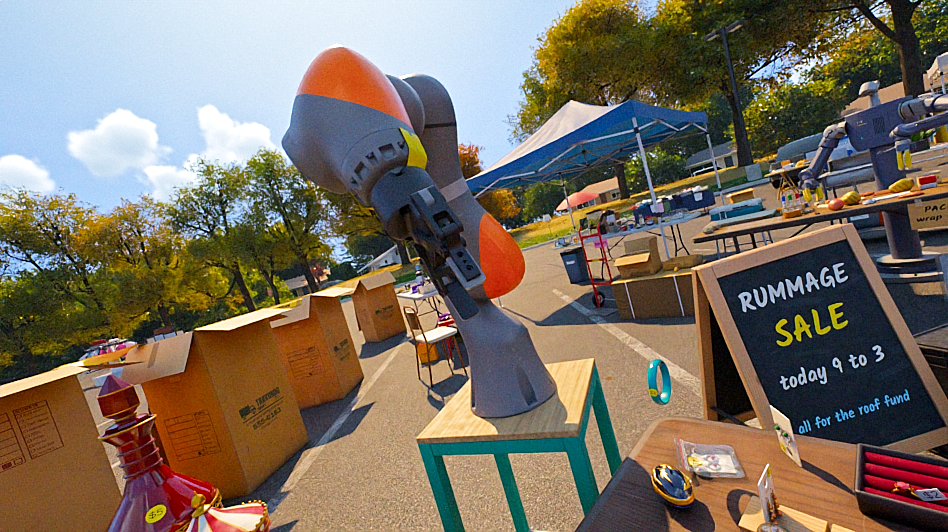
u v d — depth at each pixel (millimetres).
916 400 1247
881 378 1254
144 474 594
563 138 4897
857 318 1287
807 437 618
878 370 1259
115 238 33985
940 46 47379
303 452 2900
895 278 2921
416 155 411
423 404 3164
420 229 380
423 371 4099
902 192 2472
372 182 402
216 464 2507
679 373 2436
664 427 740
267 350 2917
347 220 35599
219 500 645
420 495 1950
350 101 405
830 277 1309
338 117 403
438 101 782
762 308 1279
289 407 2978
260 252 31199
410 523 1765
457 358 4223
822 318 1282
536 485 1771
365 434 2897
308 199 35396
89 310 32525
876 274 1311
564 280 7462
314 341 3906
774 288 1293
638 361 2792
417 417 2934
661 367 651
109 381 591
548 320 4736
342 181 429
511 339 919
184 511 590
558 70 27533
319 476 2457
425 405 3130
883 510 461
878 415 1233
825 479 535
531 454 2025
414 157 409
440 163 820
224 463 2496
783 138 45394
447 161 826
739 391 1513
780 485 542
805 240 1324
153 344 2461
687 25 23647
